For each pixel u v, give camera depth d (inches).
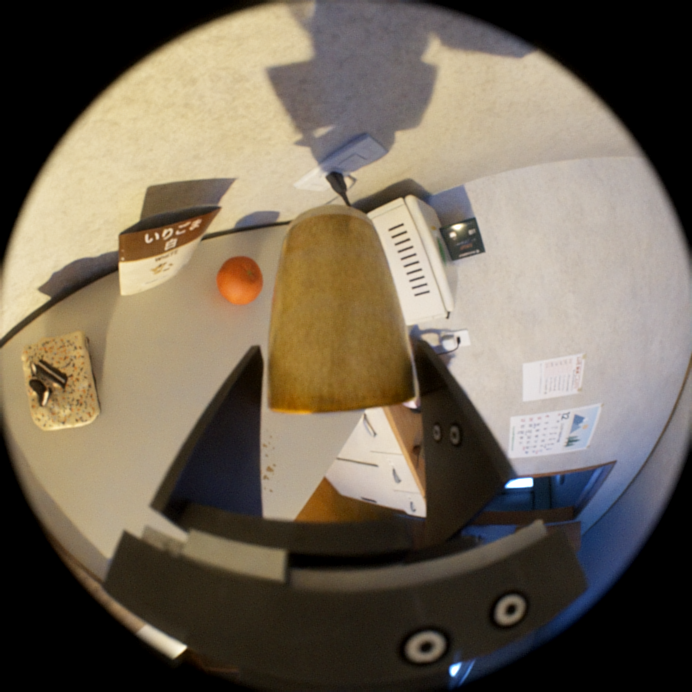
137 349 6.50
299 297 3.62
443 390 2.78
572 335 21.96
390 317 3.75
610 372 19.34
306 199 12.26
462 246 20.98
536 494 108.71
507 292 25.21
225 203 7.81
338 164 8.43
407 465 31.66
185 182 4.77
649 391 13.84
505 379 31.27
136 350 6.46
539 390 28.52
